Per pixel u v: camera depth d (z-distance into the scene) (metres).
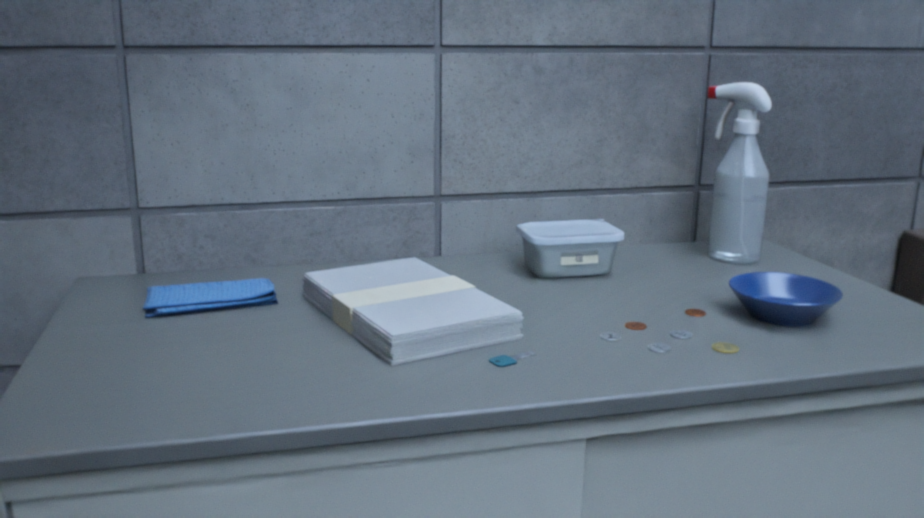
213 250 1.108
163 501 0.686
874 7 1.246
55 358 0.810
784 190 1.291
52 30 0.994
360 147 1.119
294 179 1.110
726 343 0.857
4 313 1.065
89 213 1.063
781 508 0.868
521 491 0.765
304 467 0.701
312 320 0.920
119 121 1.039
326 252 1.145
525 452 0.755
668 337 0.878
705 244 1.251
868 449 0.875
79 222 1.059
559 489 0.774
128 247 1.081
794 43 1.230
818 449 0.859
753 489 0.852
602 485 0.806
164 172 1.068
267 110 1.079
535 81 1.153
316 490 0.716
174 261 1.100
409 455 0.721
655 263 1.149
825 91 1.263
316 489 0.716
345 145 1.114
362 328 0.850
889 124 1.305
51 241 1.056
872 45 1.261
